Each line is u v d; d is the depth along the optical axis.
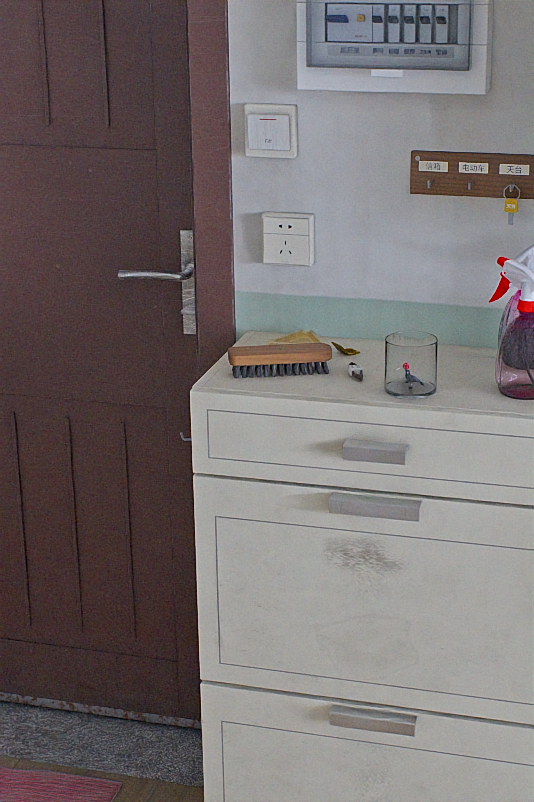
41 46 2.797
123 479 3.061
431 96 2.441
